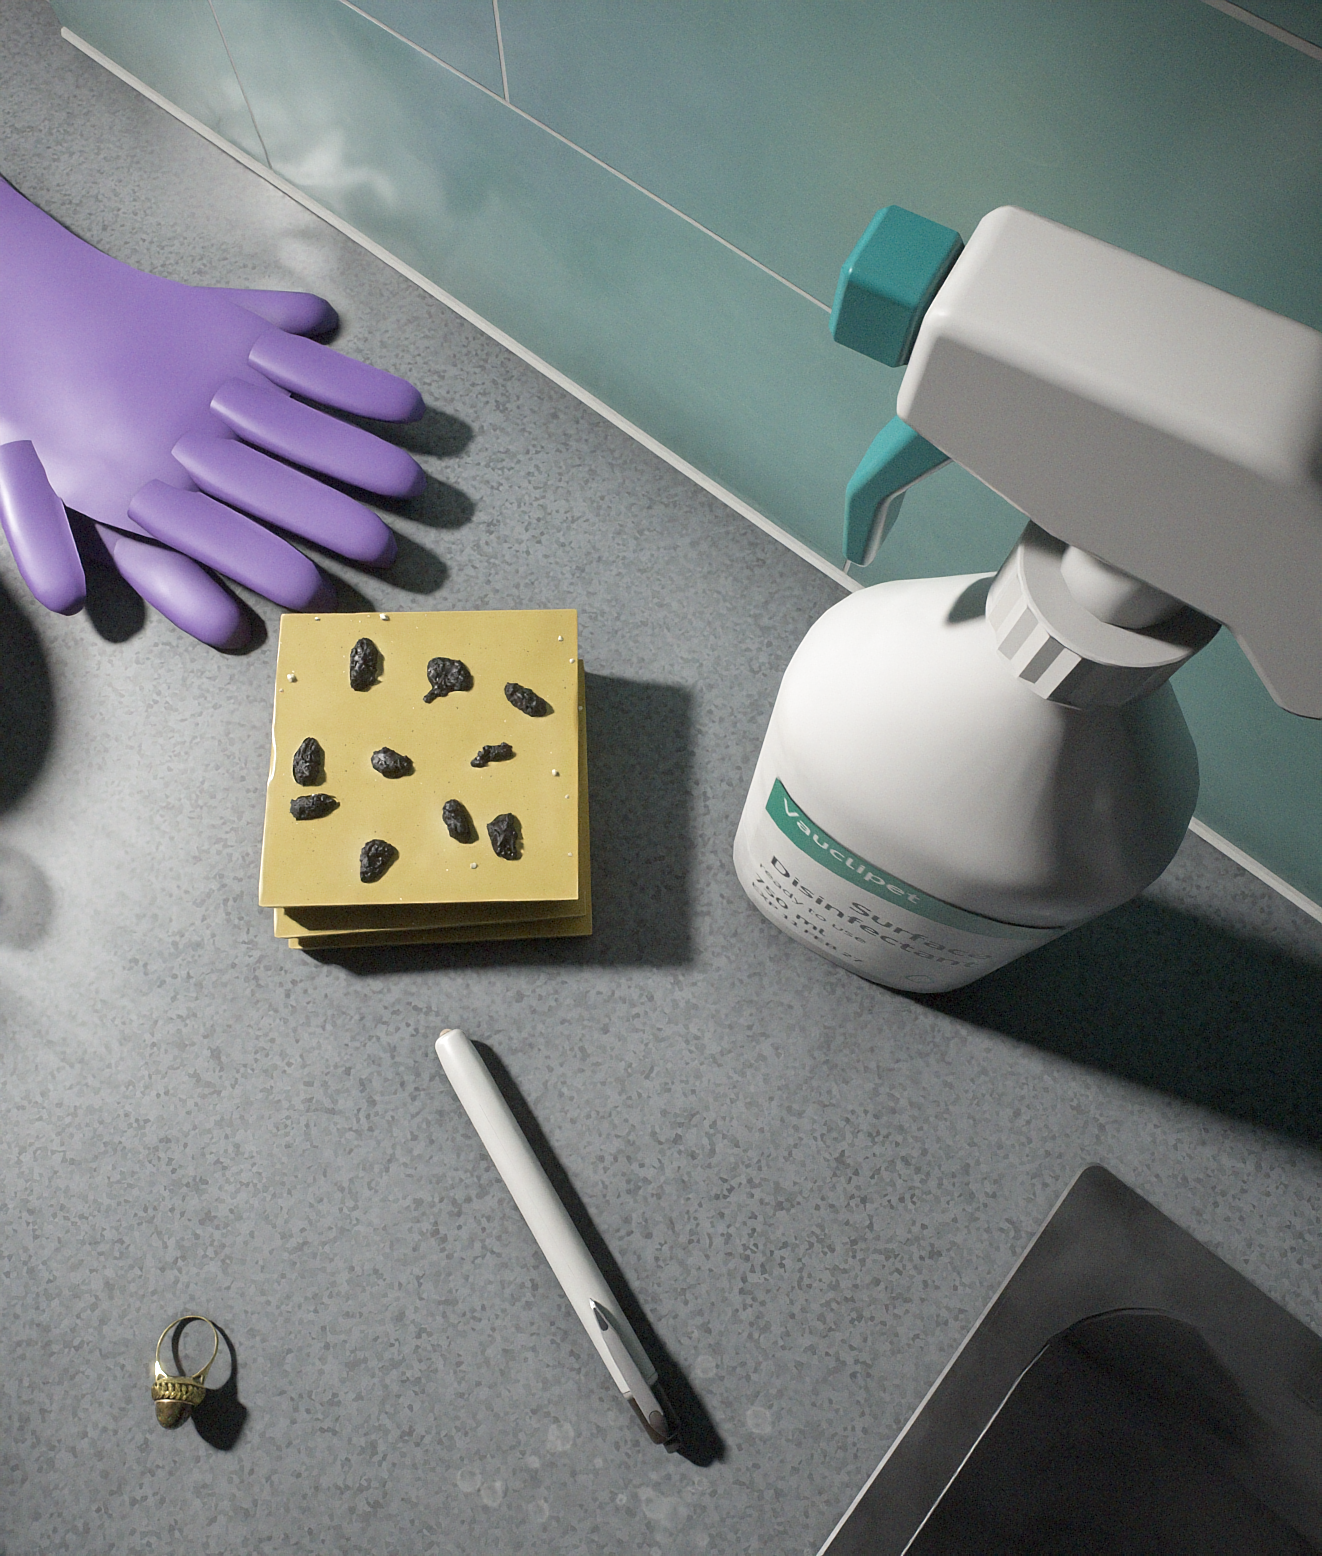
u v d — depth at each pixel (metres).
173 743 0.408
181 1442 0.339
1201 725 0.354
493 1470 0.337
